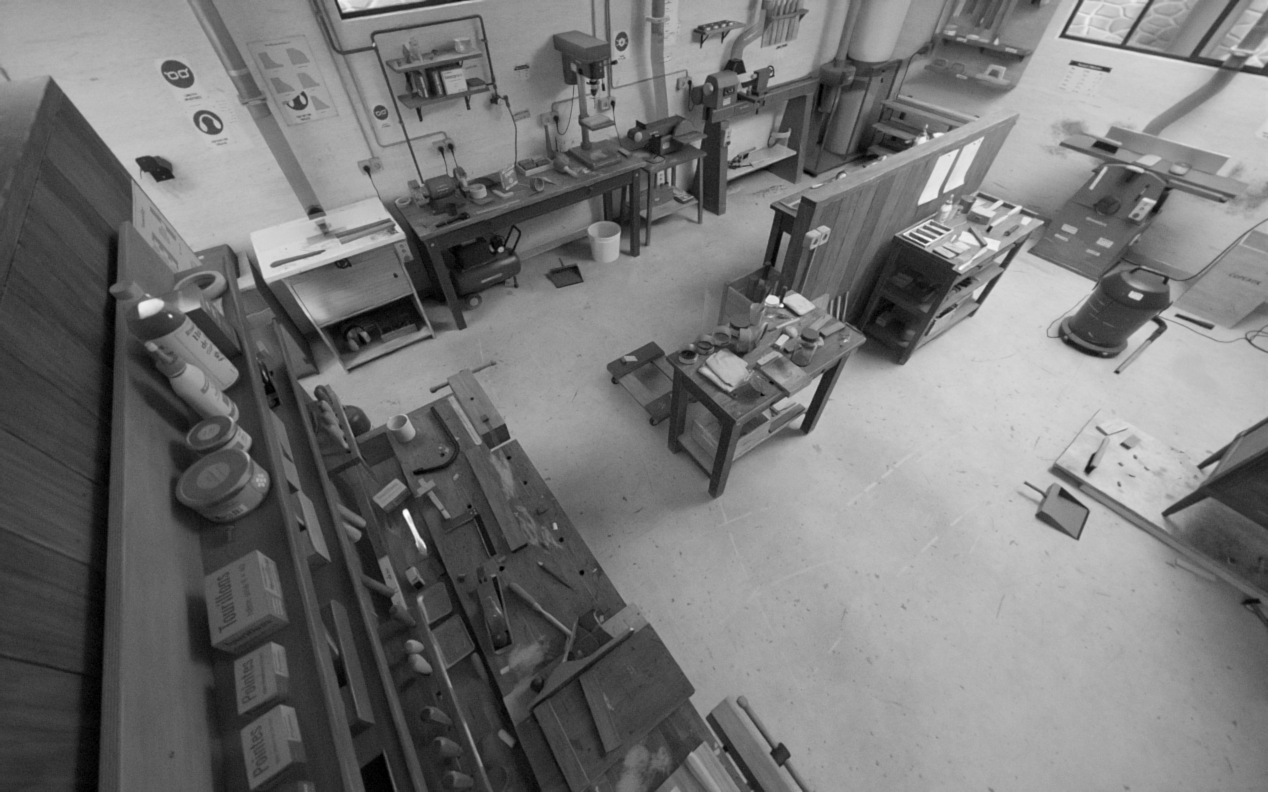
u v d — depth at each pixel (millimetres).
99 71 2282
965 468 2808
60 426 661
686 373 2270
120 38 2258
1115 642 2190
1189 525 2479
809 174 5328
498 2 3033
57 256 865
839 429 3012
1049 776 1883
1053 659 2149
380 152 3166
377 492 1879
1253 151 3364
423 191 3111
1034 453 2867
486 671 1462
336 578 942
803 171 5380
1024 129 4341
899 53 4891
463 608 1585
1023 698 2054
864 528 2576
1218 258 3721
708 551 2509
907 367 3354
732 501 2697
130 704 495
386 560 1628
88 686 510
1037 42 3991
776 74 4725
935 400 3152
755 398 2159
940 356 3419
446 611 1577
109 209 1183
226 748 579
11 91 1174
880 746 1955
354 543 1718
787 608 2314
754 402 2144
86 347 809
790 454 2896
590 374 3369
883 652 2181
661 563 2472
